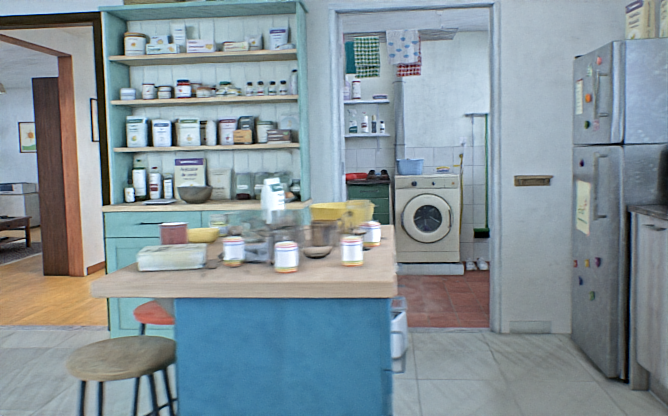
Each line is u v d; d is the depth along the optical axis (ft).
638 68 9.424
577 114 11.134
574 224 11.493
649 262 9.015
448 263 18.951
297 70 12.694
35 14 13.174
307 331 4.684
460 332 12.898
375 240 6.127
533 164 12.467
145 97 12.330
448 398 9.506
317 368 4.701
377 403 4.678
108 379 5.176
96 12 13.034
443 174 19.143
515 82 12.370
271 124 12.517
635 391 9.608
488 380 10.205
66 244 19.991
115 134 12.338
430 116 20.705
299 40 11.706
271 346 4.721
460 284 17.451
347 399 4.698
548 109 12.352
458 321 13.743
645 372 9.595
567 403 9.222
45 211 19.968
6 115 34.273
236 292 4.645
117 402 9.653
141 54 12.535
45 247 20.069
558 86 12.297
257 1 11.625
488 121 20.537
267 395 4.756
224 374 4.776
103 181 13.316
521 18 12.260
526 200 12.538
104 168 13.290
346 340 4.661
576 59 11.220
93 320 14.515
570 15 12.166
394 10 12.644
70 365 5.336
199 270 5.106
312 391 4.719
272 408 4.761
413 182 18.694
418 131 20.784
